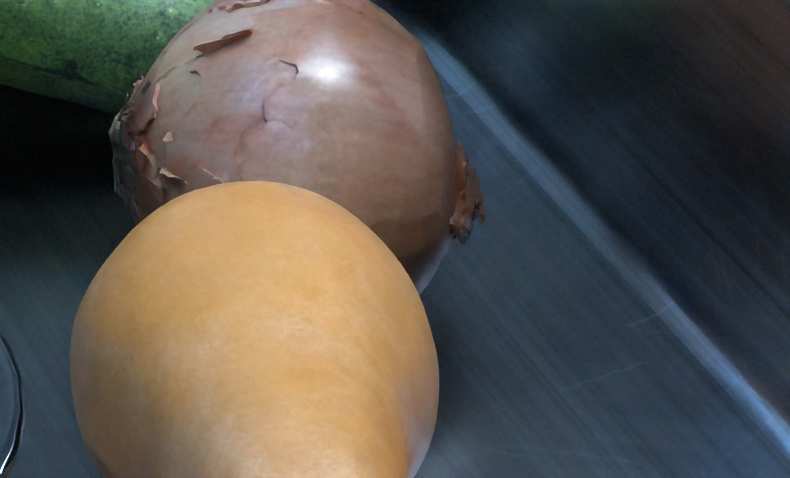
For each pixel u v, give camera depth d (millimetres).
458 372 449
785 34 404
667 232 461
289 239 363
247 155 405
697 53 431
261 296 350
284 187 381
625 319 461
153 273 362
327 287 356
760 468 433
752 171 427
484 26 505
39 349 450
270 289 352
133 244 372
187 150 410
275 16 417
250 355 337
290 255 360
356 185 407
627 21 450
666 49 441
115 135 433
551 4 475
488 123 505
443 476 429
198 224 367
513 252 475
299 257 360
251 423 319
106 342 363
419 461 377
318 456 310
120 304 364
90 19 463
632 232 473
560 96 484
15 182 487
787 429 438
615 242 476
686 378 449
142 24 464
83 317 374
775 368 440
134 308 360
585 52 469
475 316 461
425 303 463
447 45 520
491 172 493
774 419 440
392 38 424
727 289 447
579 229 481
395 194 411
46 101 507
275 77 407
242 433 318
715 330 454
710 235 447
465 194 432
